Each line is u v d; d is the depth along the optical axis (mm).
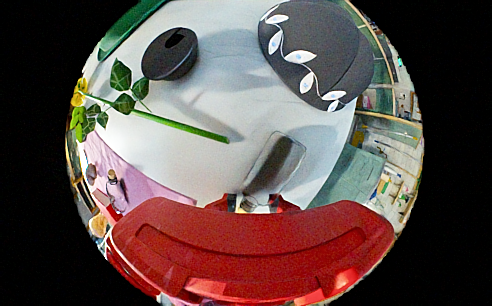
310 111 110
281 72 81
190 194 117
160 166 100
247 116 101
